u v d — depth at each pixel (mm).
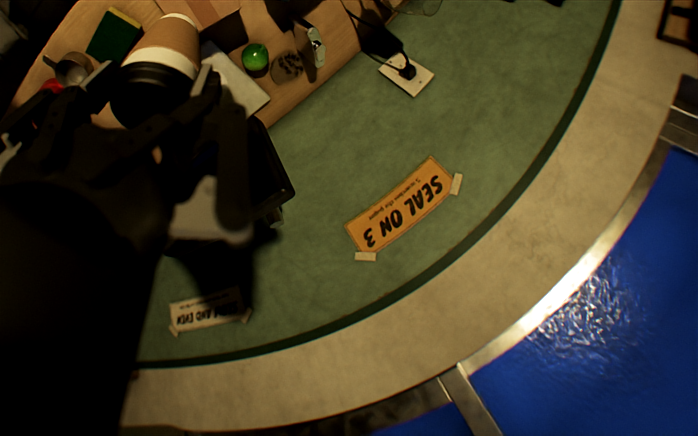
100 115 462
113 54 393
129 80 123
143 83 124
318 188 415
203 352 222
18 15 961
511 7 359
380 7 558
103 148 69
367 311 193
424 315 147
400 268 220
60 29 370
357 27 569
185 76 139
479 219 197
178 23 190
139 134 81
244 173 73
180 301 336
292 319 232
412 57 485
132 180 67
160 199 62
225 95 505
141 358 230
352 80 559
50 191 54
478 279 141
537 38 280
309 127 542
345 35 567
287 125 588
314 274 285
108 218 52
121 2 392
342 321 197
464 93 348
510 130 244
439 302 150
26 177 55
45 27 1046
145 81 124
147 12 414
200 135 111
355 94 525
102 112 461
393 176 342
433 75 413
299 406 111
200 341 244
